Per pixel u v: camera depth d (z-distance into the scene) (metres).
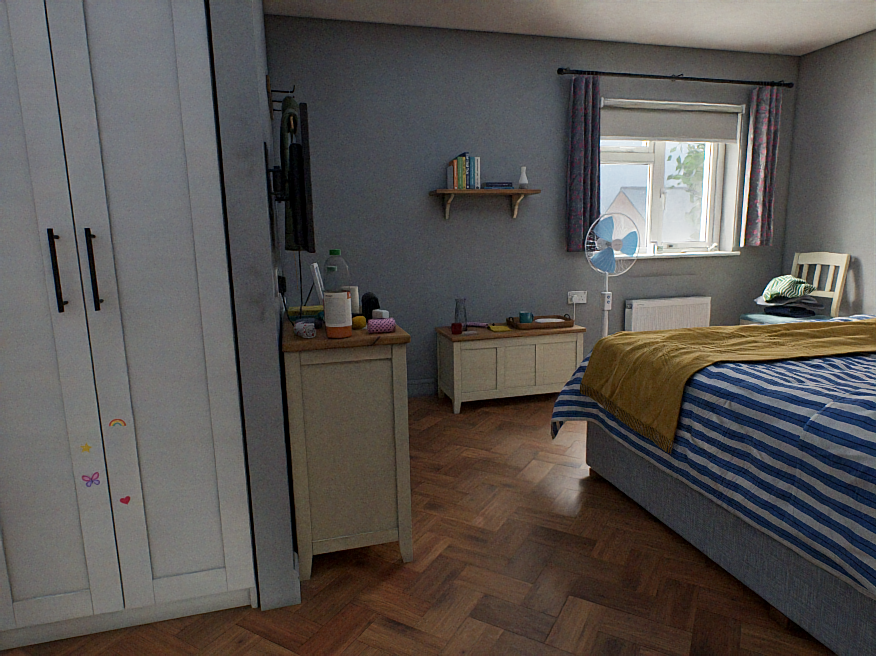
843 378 1.684
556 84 3.684
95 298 1.347
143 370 1.450
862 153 3.749
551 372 3.530
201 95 1.377
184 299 1.449
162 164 1.385
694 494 1.826
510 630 1.532
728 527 1.689
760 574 1.582
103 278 1.384
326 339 1.674
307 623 1.577
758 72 4.078
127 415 1.449
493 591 1.700
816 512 1.329
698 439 1.770
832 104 3.929
